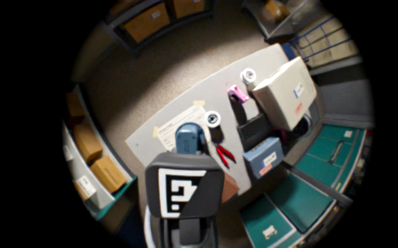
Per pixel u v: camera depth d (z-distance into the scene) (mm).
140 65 870
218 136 370
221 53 1048
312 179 347
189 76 1008
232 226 1391
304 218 662
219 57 1049
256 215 1086
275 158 358
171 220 60
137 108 920
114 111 850
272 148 348
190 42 959
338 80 1037
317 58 1085
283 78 279
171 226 54
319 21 663
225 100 363
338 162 847
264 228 847
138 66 865
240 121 383
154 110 967
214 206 57
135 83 883
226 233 1396
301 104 307
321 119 1593
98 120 796
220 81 352
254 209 1196
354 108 938
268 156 348
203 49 1001
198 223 51
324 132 1428
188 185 52
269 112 359
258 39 1122
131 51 704
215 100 356
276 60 394
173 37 908
